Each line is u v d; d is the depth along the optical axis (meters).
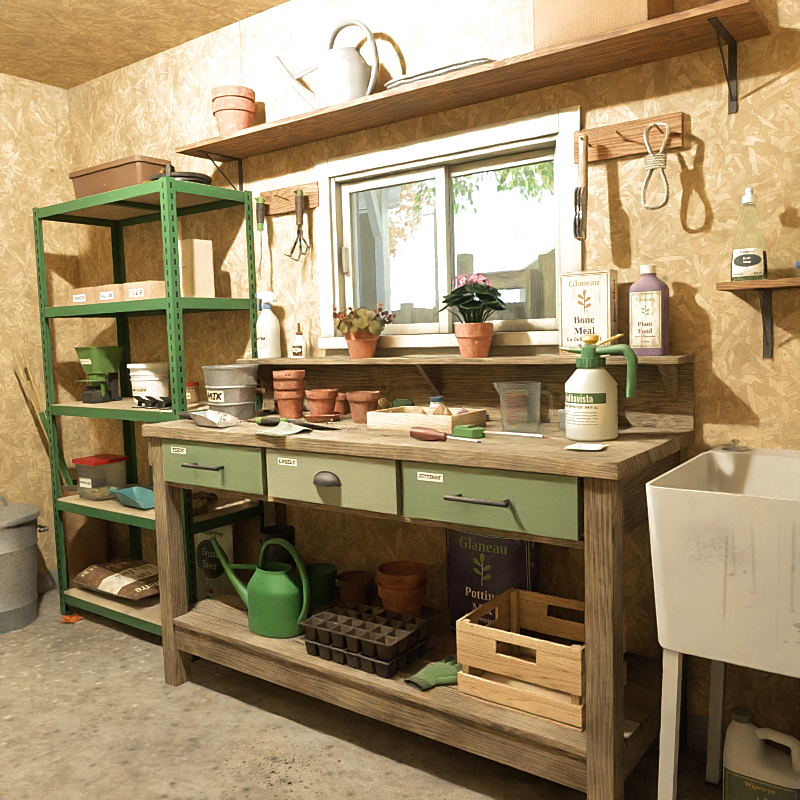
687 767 2.016
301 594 2.386
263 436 2.189
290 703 2.438
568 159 2.162
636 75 2.045
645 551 2.142
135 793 1.976
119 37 3.031
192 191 2.722
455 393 2.449
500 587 2.213
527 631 2.195
